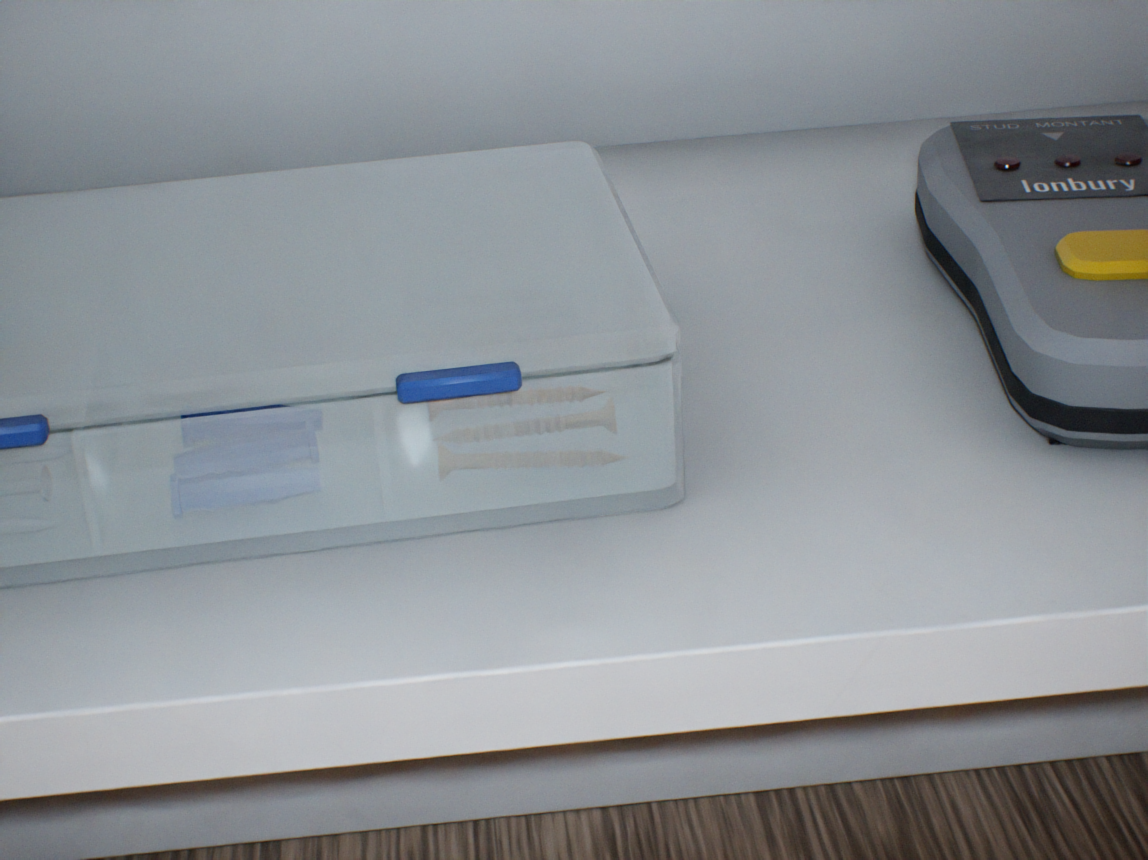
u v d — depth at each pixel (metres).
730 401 0.436
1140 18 0.597
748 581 0.368
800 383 0.443
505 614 0.363
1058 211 0.458
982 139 0.505
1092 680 0.359
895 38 0.593
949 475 0.400
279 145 0.591
